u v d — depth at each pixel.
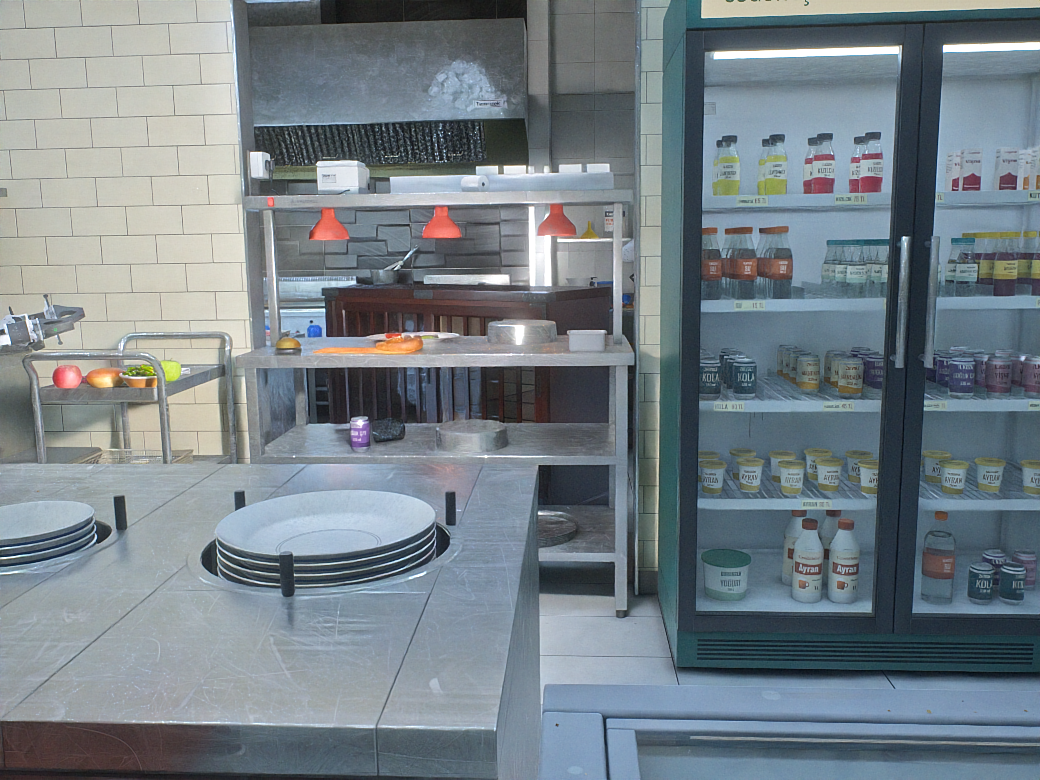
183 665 0.759
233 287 3.178
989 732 0.681
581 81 5.851
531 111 5.243
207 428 3.265
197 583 0.945
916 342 2.427
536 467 1.416
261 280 3.283
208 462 3.153
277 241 6.146
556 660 2.746
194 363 3.230
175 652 0.783
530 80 5.216
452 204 2.995
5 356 3.097
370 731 0.657
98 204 3.164
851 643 2.599
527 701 1.069
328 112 5.005
